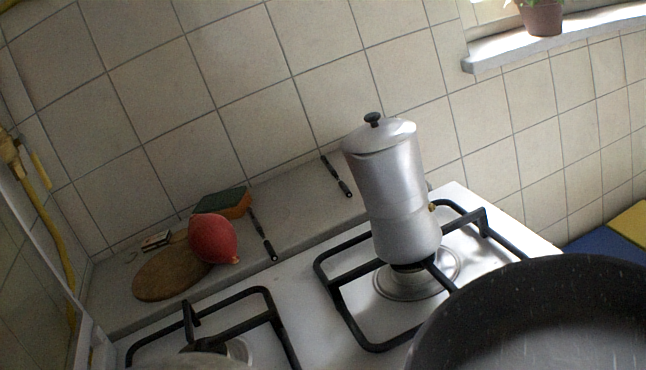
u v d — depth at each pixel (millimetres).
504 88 1023
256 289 643
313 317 582
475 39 1068
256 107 880
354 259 653
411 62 931
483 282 407
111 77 769
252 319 546
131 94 795
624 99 1151
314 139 946
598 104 1128
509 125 1070
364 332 533
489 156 1091
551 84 1055
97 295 792
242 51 824
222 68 827
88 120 788
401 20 884
